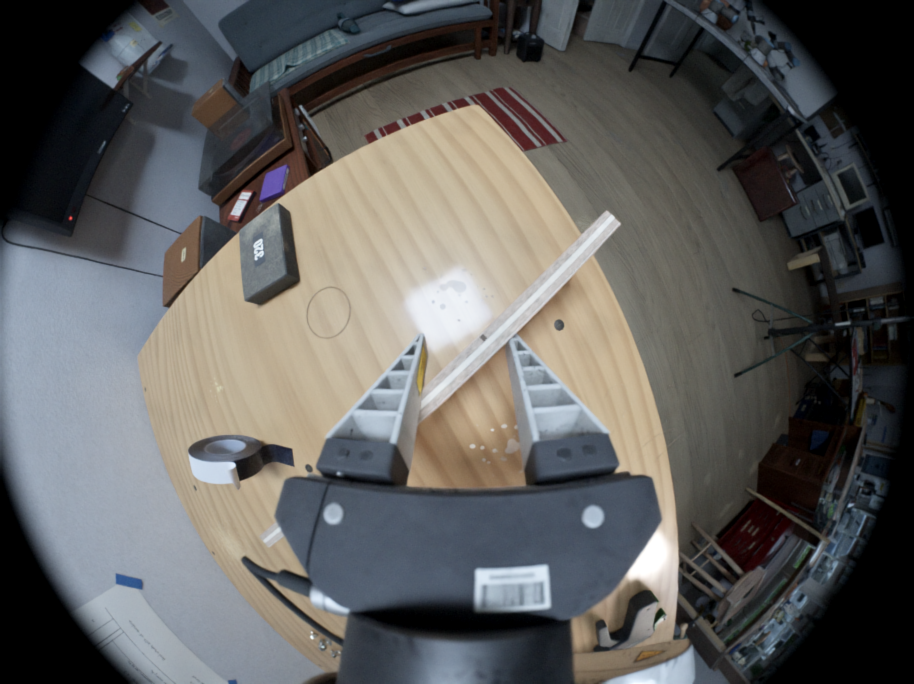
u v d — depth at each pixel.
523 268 0.214
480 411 0.212
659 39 0.758
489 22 0.804
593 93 1.074
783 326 0.886
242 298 0.236
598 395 0.205
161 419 0.247
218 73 0.562
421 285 0.220
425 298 0.219
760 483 0.815
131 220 0.257
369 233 0.226
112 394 0.185
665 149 1.023
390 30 0.739
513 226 0.216
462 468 0.211
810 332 0.422
